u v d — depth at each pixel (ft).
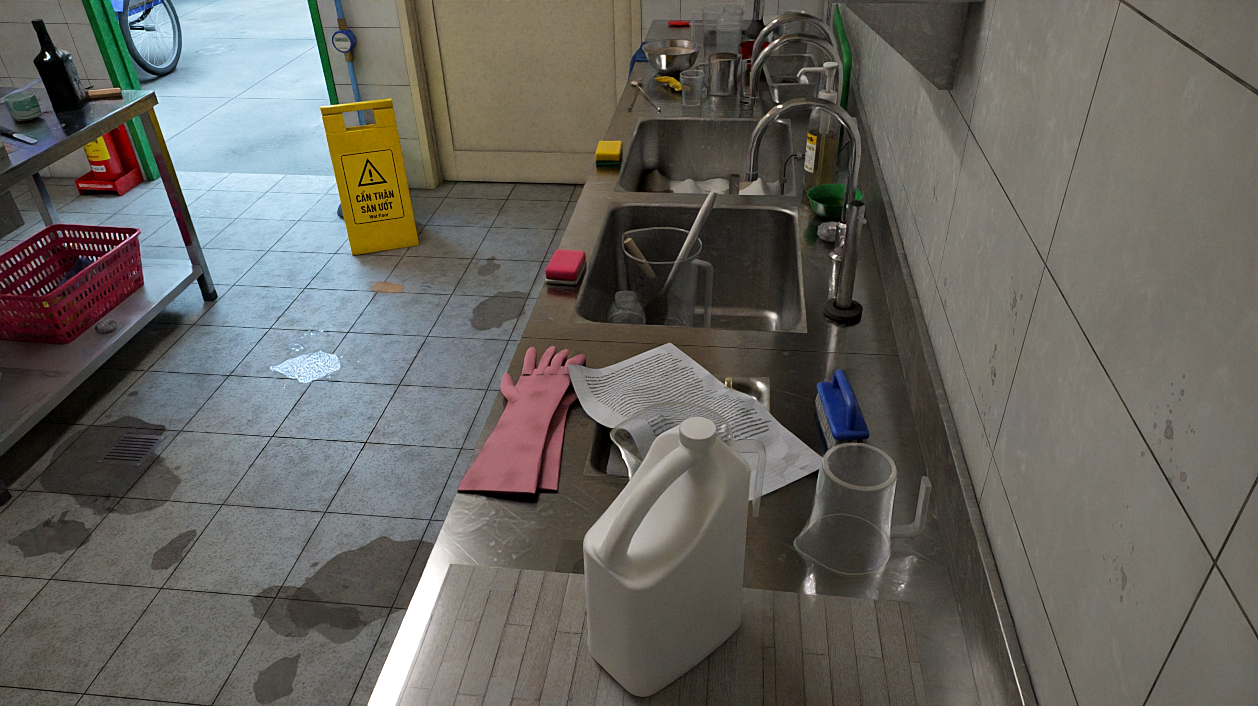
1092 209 2.551
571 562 3.849
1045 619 2.754
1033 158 3.085
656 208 6.957
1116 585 2.276
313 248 12.358
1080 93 2.693
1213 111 1.935
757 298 7.285
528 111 13.404
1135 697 2.153
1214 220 1.905
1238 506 1.764
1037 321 2.954
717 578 3.184
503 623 3.575
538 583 3.744
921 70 4.289
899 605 3.591
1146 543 2.128
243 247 12.446
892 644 3.436
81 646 6.807
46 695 6.459
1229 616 1.778
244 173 14.754
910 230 5.186
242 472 8.427
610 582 3.029
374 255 12.125
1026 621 2.921
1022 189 3.184
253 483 8.291
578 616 3.592
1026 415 3.014
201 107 17.735
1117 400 2.322
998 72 3.570
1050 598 2.721
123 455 8.687
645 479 2.980
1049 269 2.868
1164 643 2.026
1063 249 2.757
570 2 12.426
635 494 2.964
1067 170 2.761
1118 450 2.302
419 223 12.940
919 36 4.204
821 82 8.310
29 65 13.745
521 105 13.366
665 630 3.104
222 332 10.561
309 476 8.347
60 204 13.875
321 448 8.688
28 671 6.638
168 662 6.654
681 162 8.844
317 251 12.277
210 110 17.564
